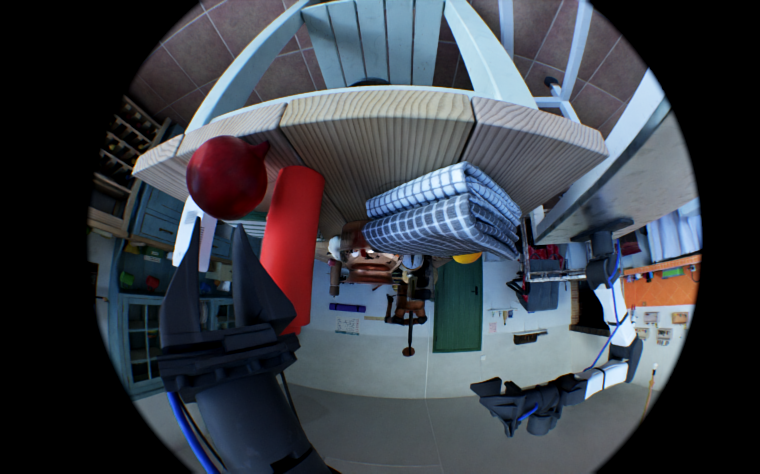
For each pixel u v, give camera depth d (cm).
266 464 5.1
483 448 148.9
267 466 5.1
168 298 5.8
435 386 292.1
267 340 8.9
